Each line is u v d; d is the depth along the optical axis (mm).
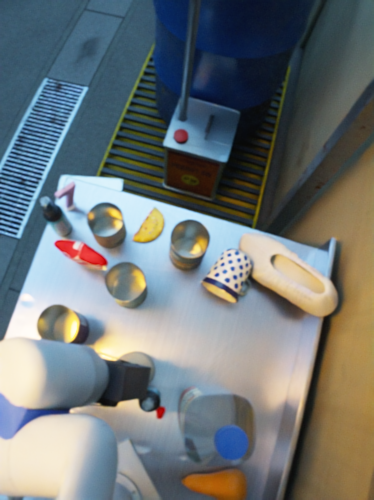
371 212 693
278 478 632
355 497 466
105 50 1961
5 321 1542
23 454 289
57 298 747
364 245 687
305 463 647
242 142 1783
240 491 619
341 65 1169
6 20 1974
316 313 680
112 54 1958
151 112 1768
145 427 697
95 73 1919
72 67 1914
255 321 769
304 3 1039
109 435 316
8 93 1840
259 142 1774
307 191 980
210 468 685
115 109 1860
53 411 343
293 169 1522
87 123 1826
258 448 703
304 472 638
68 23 1998
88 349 426
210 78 1303
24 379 311
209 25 1080
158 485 669
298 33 1196
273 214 1240
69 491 253
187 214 818
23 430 306
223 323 763
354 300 666
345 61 1132
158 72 1478
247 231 820
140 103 1778
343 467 521
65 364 353
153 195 1654
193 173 1479
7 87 1850
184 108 1164
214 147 1348
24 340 330
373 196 701
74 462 271
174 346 742
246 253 770
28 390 309
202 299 772
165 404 711
